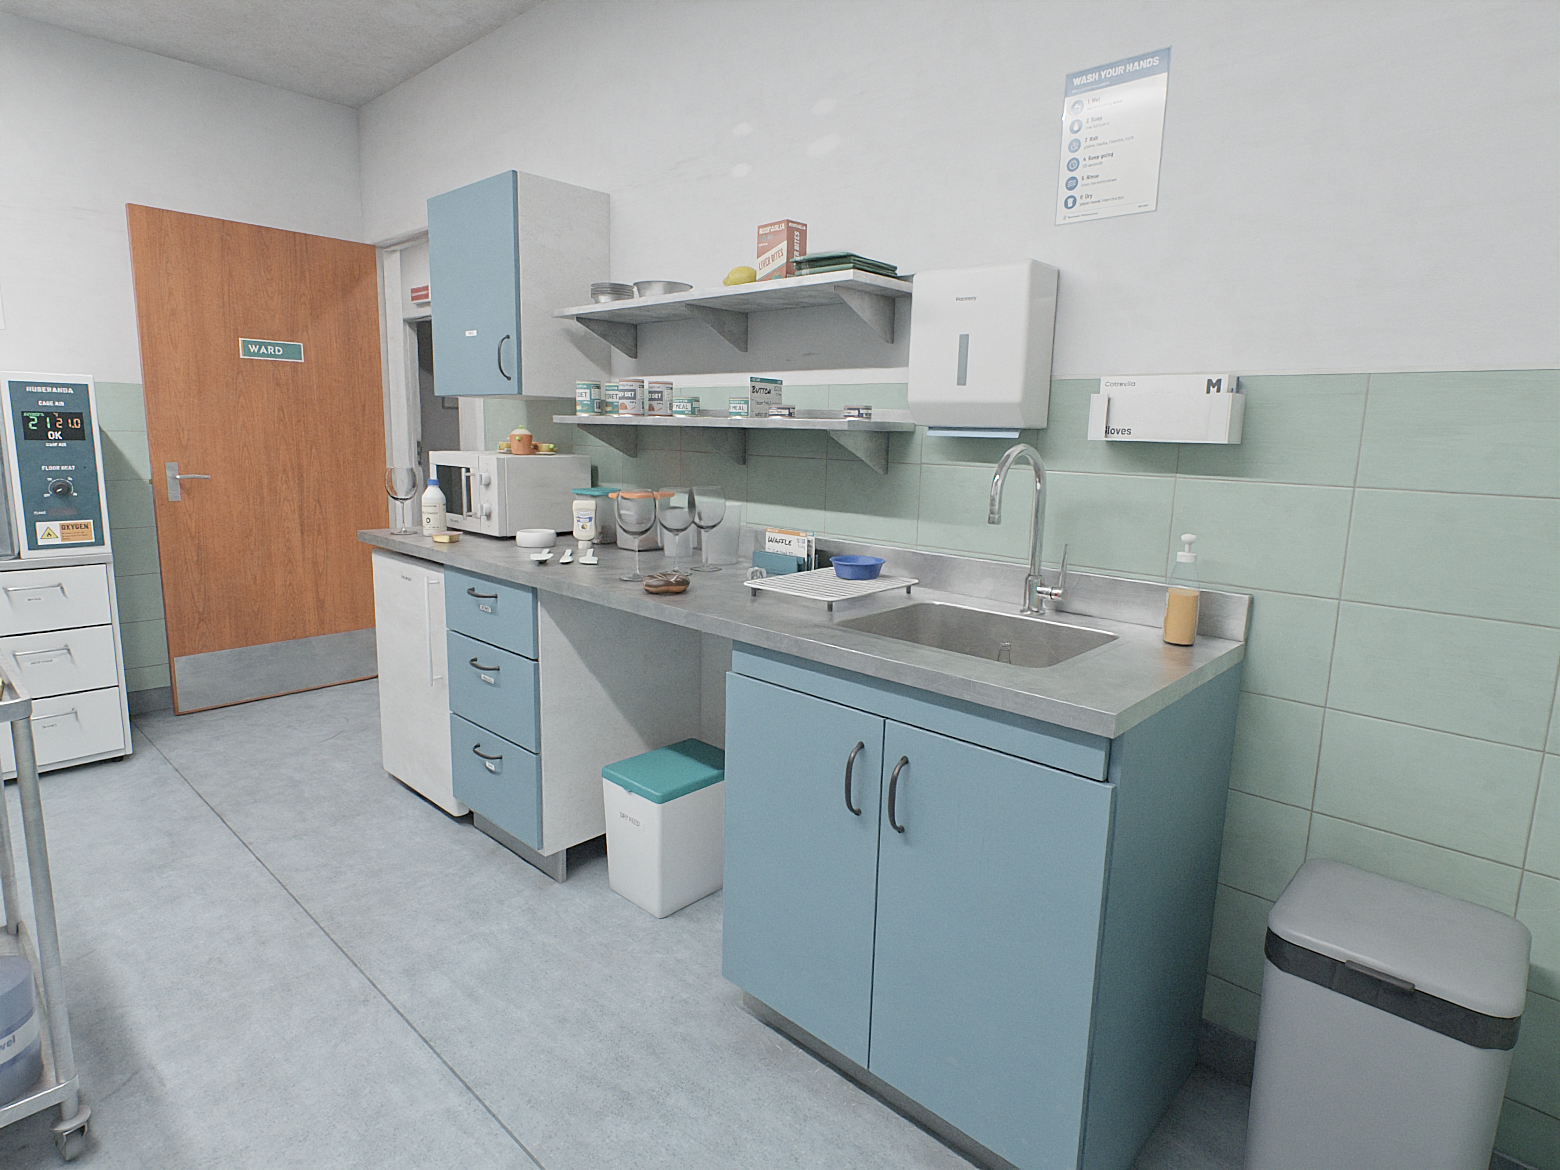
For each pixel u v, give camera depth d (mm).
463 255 2796
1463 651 1417
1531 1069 1413
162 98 3484
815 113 2206
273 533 3847
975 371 1828
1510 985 1152
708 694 2692
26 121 3200
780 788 1674
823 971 1645
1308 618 1565
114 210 3419
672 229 2619
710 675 2676
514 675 2333
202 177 3615
